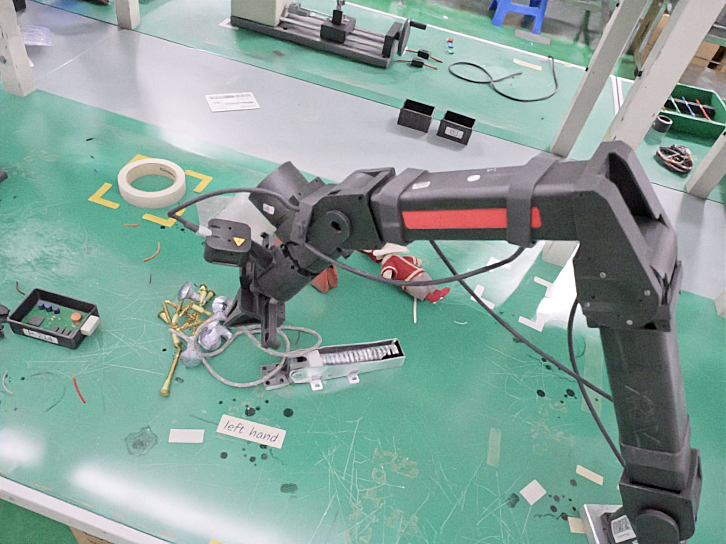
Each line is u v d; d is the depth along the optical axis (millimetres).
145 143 1014
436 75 1391
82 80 1131
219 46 1323
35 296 725
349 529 595
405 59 1429
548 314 866
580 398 763
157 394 671
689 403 786
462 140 1177
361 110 1217
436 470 657
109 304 752
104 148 986
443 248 937
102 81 1140
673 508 507
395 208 489
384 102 1255
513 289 893
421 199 473
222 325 731
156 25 1349
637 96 734
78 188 903
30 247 801
